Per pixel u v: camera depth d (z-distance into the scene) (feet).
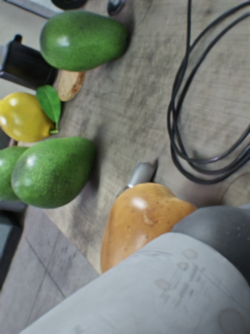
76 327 0.276
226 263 0.318
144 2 2.026
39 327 0.287
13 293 10.736
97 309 0.284
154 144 1.637
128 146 1.791
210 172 1.301
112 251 1.215
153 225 1.162
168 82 1.673
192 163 1.392
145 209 1.180
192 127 1.476
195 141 1.442
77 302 0.295
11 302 10.686
